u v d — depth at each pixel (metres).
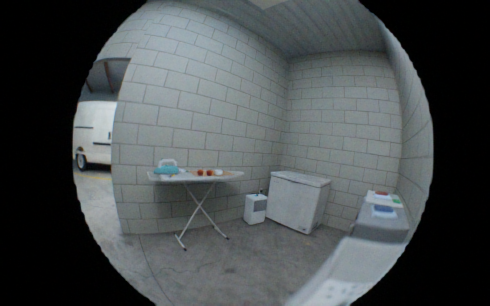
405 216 0.612
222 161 2.199
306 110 2.821
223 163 2.214
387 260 0.322
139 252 0.994
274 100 2.844
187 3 1.264
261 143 2.718
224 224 2.234
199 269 1.130
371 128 1.924
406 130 1.172
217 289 0.894
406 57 0.386
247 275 1.168
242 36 2.123
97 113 2.269
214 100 1.991
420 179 0.498
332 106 2.442
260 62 2.485
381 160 1.776
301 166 2.850
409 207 0.619
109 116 2.640
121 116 1.162
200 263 1.232
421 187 0.431
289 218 2.279
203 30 1.637
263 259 1.471
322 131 2.582
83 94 2.724
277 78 2.847
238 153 2.389
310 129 2.754
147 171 1.463
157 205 1.557
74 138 1.343
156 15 1.023
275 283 1.054
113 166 1.134
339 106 2.344
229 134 2.232
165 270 0.929
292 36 2.249
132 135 1.297
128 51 0.988
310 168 2.715
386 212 0.743
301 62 2.881
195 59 1.682
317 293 0.459
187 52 1.578
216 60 1.898
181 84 1.630
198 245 1.556
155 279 0.721
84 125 1.836
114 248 0.742
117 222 1.274
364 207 1.033
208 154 2.030
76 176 1.239
